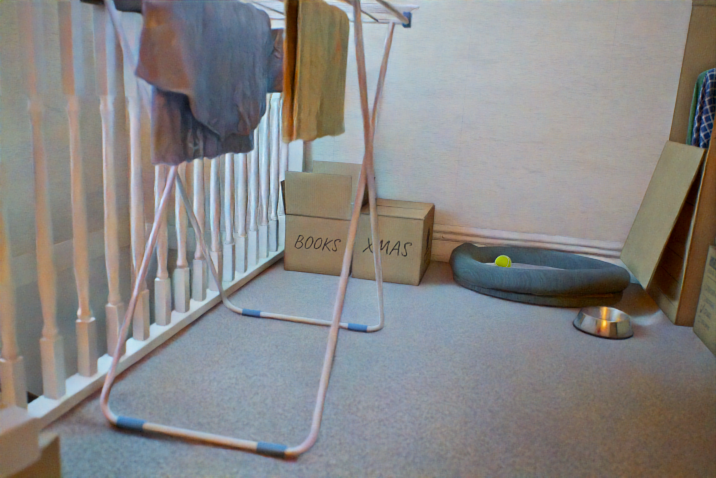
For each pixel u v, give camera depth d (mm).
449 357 1736
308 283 2325
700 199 1999
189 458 1198
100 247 2839
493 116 2570
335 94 1454
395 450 1266
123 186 2983
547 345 1864
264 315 1938
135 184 1548
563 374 1670
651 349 1880
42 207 1226
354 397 1476
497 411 1450
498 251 2554
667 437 1379
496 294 2257
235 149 1589
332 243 2407
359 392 1502
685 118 2365
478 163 2626
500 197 2638
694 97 2288
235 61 1430
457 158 2641
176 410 1371
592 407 1496
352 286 2320
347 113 2702
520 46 2487
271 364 1626
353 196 2725
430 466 1218
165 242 1703
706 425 1442
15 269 2335
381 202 2587
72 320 2713
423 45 2568
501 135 2580
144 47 1167
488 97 2557
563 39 2446
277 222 2596
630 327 1973
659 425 1429
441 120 2620
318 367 1625
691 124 2299
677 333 2029
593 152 2516
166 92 1232
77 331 1407
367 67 2638
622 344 1906
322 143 2756
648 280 2101
